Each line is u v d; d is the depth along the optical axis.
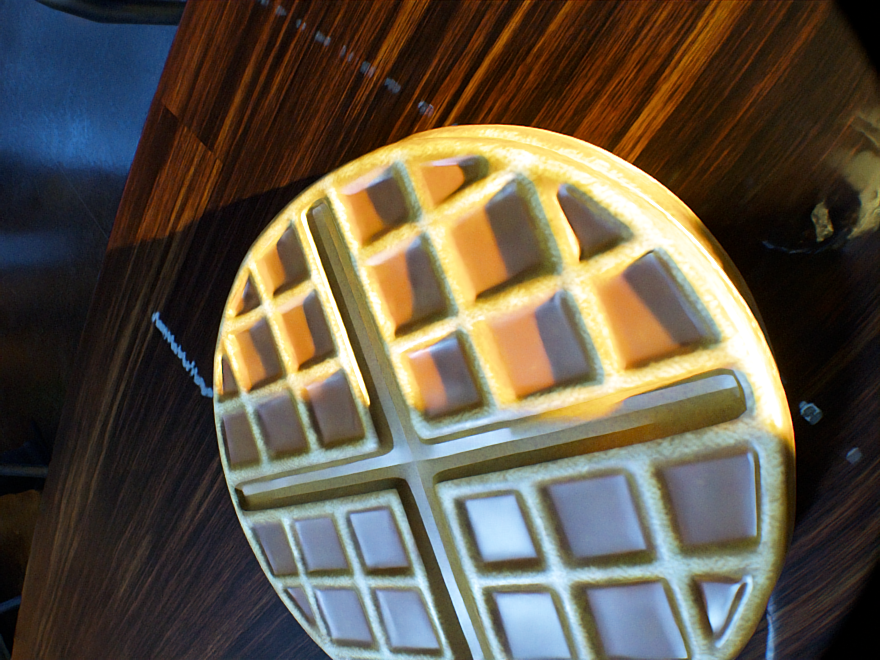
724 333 0.089
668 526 0.099
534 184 0.109
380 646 0.153
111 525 0.357
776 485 0.086
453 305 0.124
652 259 0.097
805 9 0.098
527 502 0.118
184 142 0.248
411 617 0.145
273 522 0.180
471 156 0.117
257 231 0.222
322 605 0.169
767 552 0.087
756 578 0.088
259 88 0.211
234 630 0.274
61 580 0.453
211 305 0.249
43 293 2.677
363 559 0.155
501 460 0.124
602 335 0.104
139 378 0.302
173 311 0.270
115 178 2.049
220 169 0.233
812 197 0.105
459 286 0.123
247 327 0.176
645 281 0.098
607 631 0.110
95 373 0.340
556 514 0.115
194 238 0.251
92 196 2.194
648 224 0.096
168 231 0.265
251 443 0.182
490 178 0.115
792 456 0.089
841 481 0.105
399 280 0.135
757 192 0.112
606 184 0.101
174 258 0.264
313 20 0.189
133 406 0.311
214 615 0.285
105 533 0.366
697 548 0.096
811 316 0.108
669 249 0.094
